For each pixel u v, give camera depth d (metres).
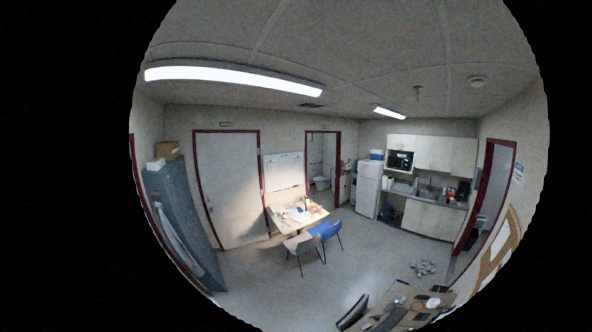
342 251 1.886
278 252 1.689
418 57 0.454
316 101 1.494
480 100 0.801
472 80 0.481
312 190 4.411
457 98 0.907
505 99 0.562
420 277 1.061
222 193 1.477
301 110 2.275
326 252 1.849
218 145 1.476
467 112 1.427
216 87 0.768
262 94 1.121
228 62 0.460
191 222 0.764
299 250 1.310
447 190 2.189
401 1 0.207
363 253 1.823
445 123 2.301
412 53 0.435
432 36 0.306
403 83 0.782
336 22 0.314
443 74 0.552
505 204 0.427
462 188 1.769
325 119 2.953
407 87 0.850
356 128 3.820
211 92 0.863
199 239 0.769
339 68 0.638
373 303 0.801
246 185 1.774
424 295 0.445
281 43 0.405
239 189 1.685
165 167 0.536
